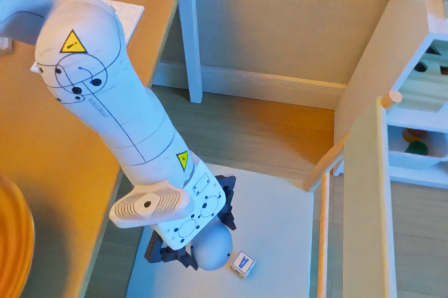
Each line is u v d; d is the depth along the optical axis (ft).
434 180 4.404
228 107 5.078
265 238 2.748
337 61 4.353
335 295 3.954
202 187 1.497
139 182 1.294
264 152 4.757
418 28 2.676
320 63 4.427
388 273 1.487
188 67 4.456
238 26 4.117
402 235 4.279
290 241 2.741
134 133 1.143
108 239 4.187
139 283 2.580
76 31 0.888
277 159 4.713
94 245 1.775
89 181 1.926
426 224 4.347
